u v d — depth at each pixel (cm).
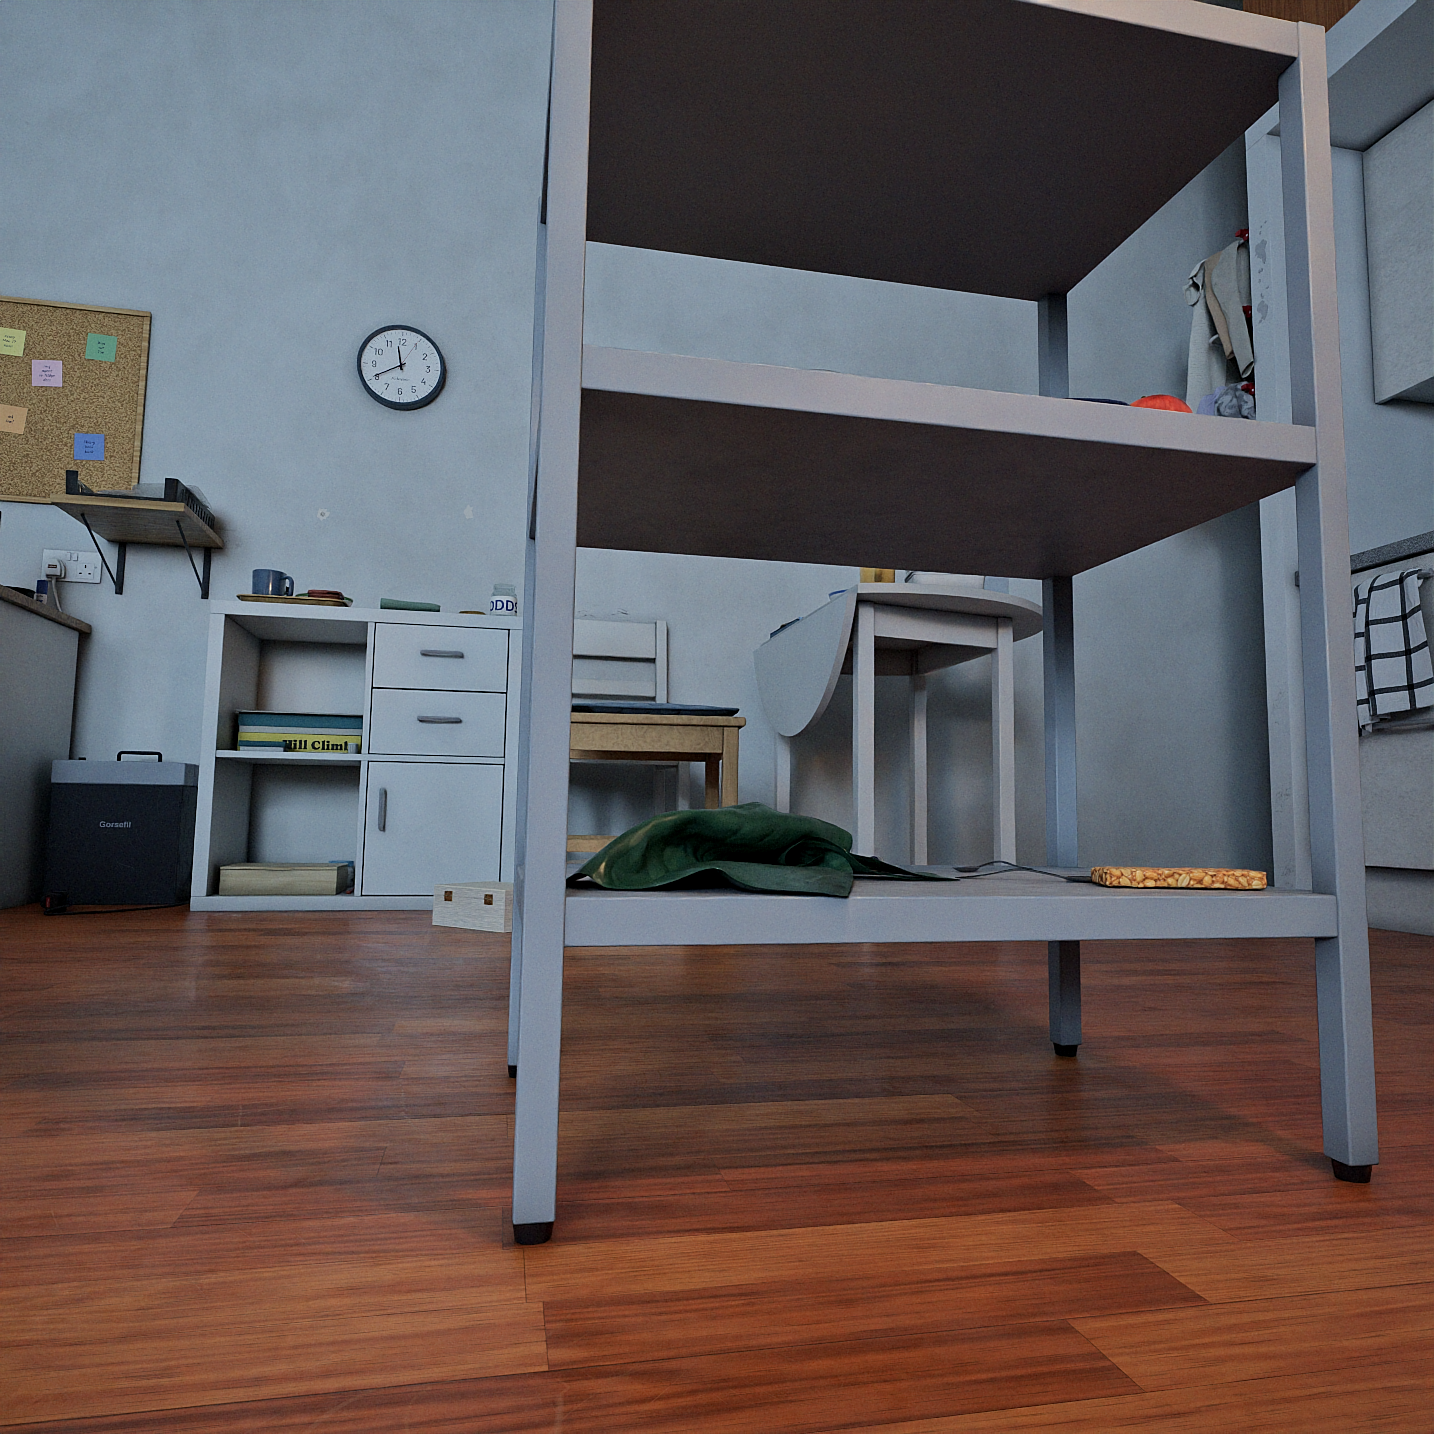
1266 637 266.3
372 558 294.9
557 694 61.7
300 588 289.8
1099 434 71.9
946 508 87.9
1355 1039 71.5
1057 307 115.2
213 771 243.3
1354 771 73.6
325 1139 76.6
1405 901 235.2
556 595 62.3
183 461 286.3
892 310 338.9
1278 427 75.3
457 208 310.2
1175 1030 121.2
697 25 76.8
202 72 297.6
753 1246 58.8
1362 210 278.0
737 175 94.8
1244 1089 95.0
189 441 287.1
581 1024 119.3
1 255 281.2
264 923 216.8
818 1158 74.1
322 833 283.3
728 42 78.5
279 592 258.5
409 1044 107.8
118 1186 66.5
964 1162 73.7
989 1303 52.4
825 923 64.2
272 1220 61.5
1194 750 347.8
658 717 204.6
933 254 107.6
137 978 145.9
